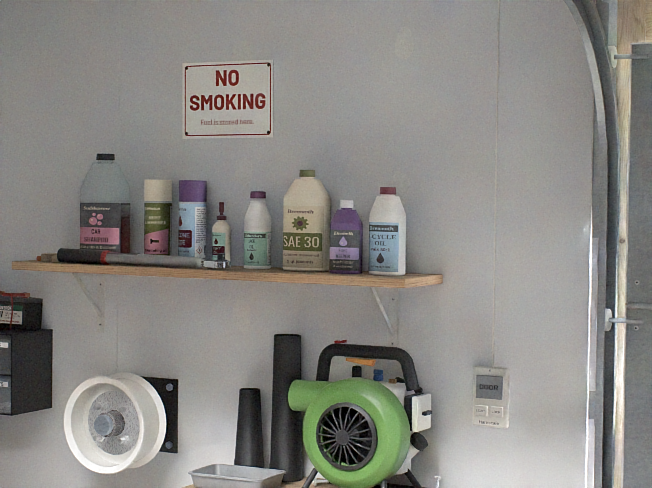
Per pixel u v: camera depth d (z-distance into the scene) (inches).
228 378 143.83
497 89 130.32
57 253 143.47
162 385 147.04
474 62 131.41
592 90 126.56
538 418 129.61
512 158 130.05
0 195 155.91
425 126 133.72
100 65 149.62
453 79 132.36
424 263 134.12
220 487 132.92
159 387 147.21
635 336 123.11
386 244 130.23
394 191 130.77
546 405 129.24
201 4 144.08
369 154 136.32
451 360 133.18
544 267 128.98
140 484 148.84
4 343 148.24
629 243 123.25
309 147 139.13
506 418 130.28
